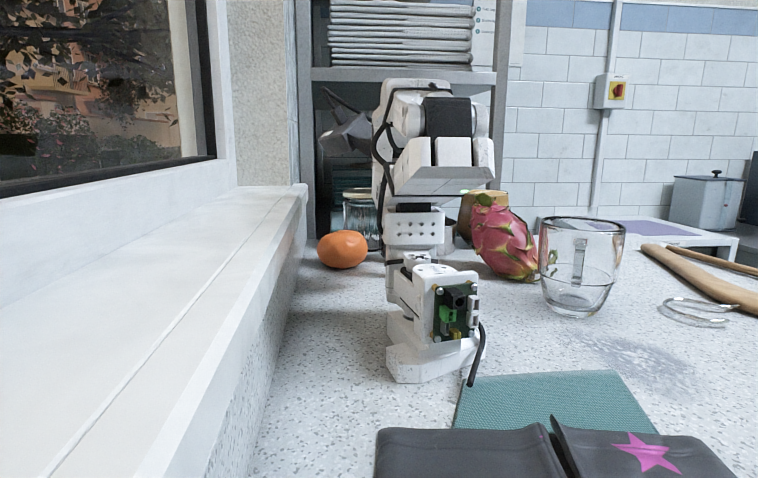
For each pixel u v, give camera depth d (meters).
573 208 1.728
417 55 0.787
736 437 0.243
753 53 1.659
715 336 0.370
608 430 0.240
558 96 1.614
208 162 0.460
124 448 0.091
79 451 0.090
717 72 1.661
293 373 0.310
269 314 0.294
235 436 0.188
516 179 1.673
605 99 1.564
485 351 0.330
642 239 0.734
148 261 0.231
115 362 0.127
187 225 0.326
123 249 0.255
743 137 1.738
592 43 1.581
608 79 1.547
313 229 0.800
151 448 0.092
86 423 0.100
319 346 0.351
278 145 0.585
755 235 1.545
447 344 0.308
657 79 1.641
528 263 0.500
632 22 1.579
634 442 0.231
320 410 0.268
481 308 0.431
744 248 1.404
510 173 1.664
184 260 0.233
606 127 1.637
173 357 0.130
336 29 0.763
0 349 0.134
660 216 1.781
